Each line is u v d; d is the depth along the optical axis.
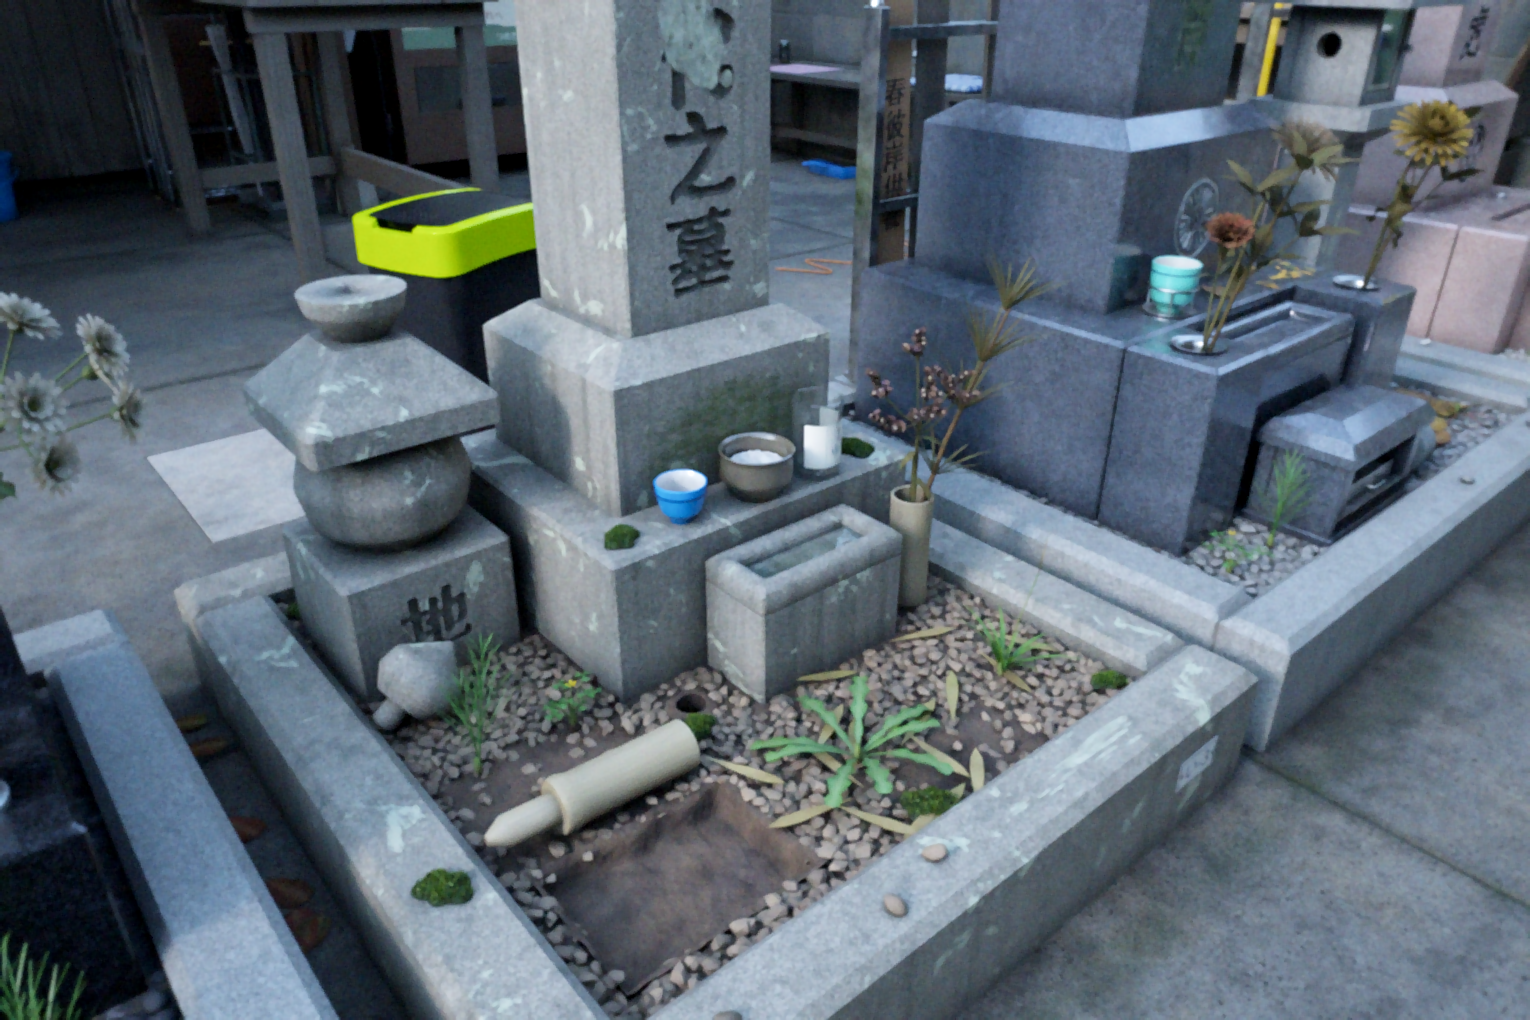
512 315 1.334
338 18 2.675
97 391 2.394
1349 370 1.747
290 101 2.671
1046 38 1.640
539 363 1.264
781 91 5.346
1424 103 1.538
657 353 1.208
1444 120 1.534
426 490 1.164
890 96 1.829
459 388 1.149
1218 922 1.097
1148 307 1.625
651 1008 0.852
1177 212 1.634
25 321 0.680
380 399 1.101
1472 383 2.050
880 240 1.926
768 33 1.184
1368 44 1.816
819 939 0.879
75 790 1.079
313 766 1.062
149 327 2.804
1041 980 1.033
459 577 1.225
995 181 1.682
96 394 2.378
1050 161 1.595
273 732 1.120
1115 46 1.559
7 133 3.999
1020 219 1.667
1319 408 1.558
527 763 1.115
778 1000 0.828
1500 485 1.669
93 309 2.941
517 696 1.216
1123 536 1.569
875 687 1.226
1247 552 1.516
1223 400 1.427
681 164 1.170
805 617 1.204
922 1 1.807
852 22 4.878
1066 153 1.571
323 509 1.147
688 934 0.954
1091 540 1.486
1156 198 1.581
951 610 1.383
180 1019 0.848
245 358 2.596
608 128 1.116
